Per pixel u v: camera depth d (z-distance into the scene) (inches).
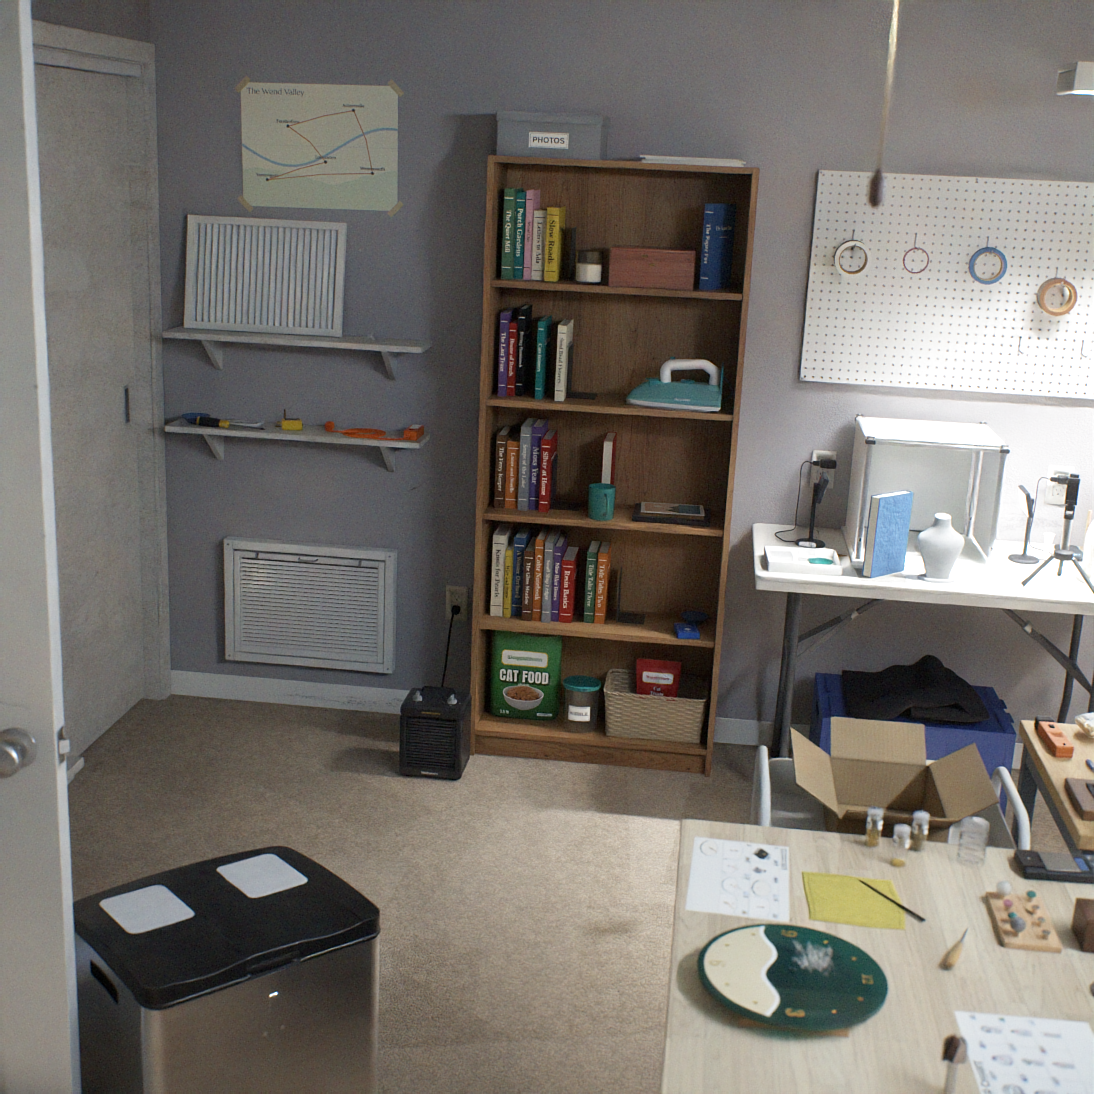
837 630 166.06
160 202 176.55
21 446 80.10
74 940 97.61
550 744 177.19
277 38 169.83
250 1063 93.98
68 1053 90.20
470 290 174.69
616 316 172.26
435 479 181.33
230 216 175.94
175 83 172.63
